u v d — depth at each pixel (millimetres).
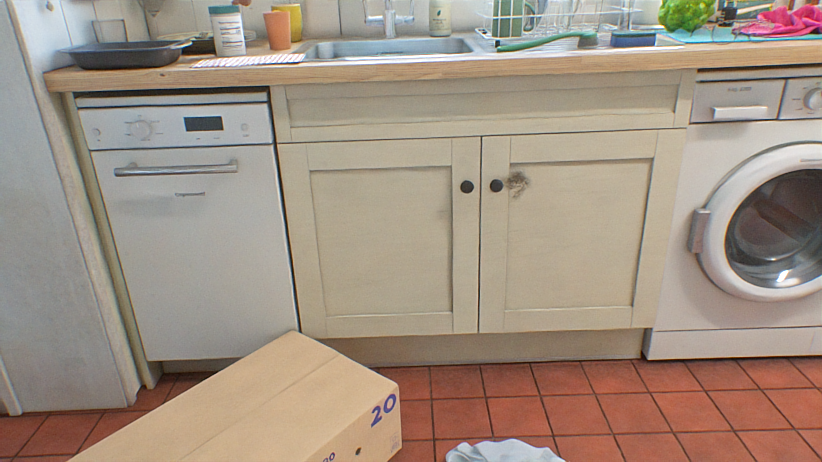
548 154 1427
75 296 1487
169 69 1312
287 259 1526
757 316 1661
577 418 1534
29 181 1360
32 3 1282
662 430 1485
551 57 1293
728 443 1440
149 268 1530
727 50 1292
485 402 1606
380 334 1638
